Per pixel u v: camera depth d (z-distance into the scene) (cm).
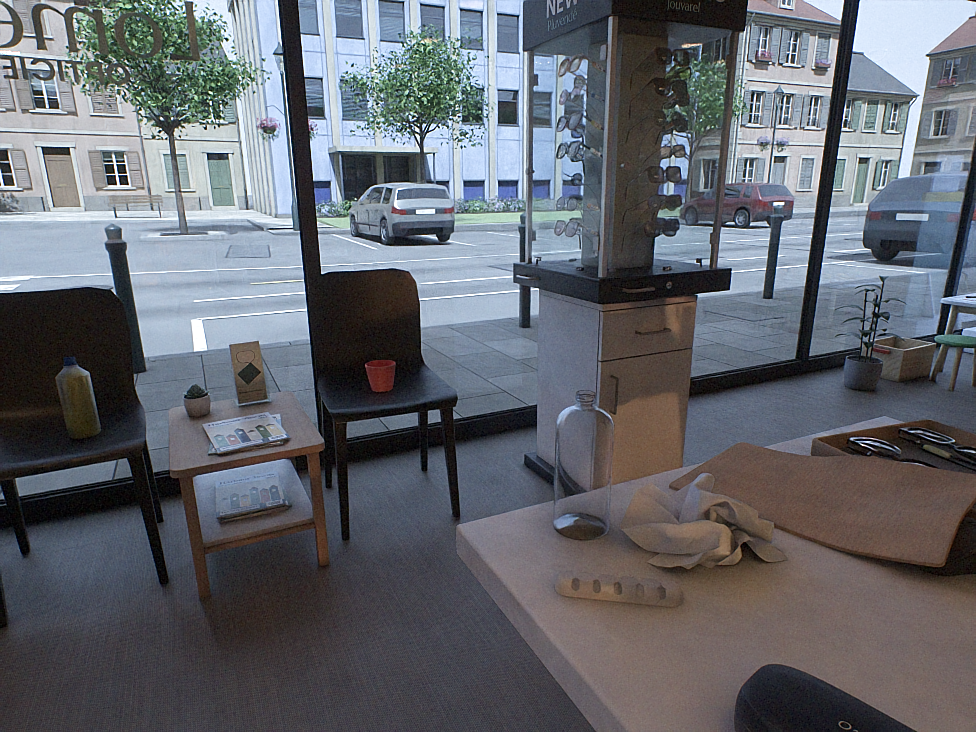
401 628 164.8
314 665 152.3
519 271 237.5
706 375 354.5
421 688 144.7
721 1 188.2
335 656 155.1
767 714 39.9
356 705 140.1
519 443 285.5
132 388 203.3
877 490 74.3
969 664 49.8
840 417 312.4
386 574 188.4
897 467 77.1
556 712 137.5
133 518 223.4
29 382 192.5
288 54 219.6
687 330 223.4
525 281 234.3
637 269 215.2
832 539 66.8
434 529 213.3
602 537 68.8
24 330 191.3
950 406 325.8
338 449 200.0
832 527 69.0
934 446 89.8
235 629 165.3
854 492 75.3
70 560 198.0
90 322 198.9
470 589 180.7
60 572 191.7
